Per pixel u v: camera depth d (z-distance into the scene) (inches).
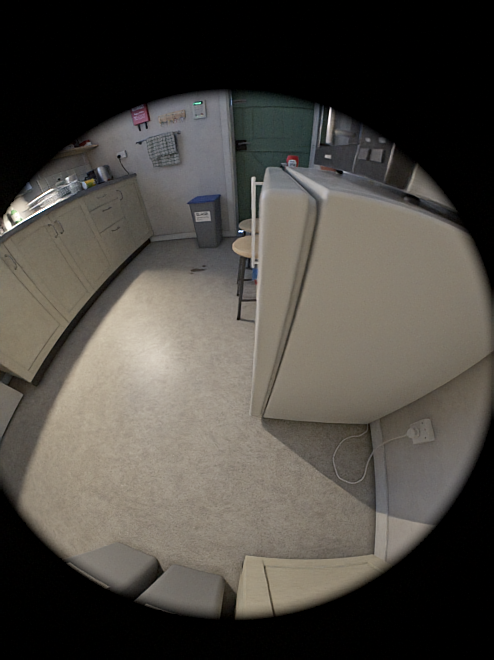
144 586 14.22
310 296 9.43
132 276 66.49
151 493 26.19
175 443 31.21
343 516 21.97
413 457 18.08
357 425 30.33
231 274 60.51
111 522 22.86
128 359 42.79
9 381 41.04
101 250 54.80
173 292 56.98
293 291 9.90
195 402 35.63
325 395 20.04
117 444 31.16
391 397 18.34
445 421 14.39
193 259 69.31
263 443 30.40
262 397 23.15
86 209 43.20
